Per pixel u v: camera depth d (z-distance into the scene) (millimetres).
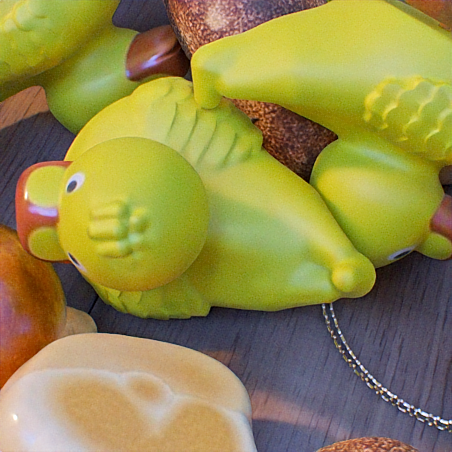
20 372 374
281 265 422
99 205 377
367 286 418
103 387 375
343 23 409
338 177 433
